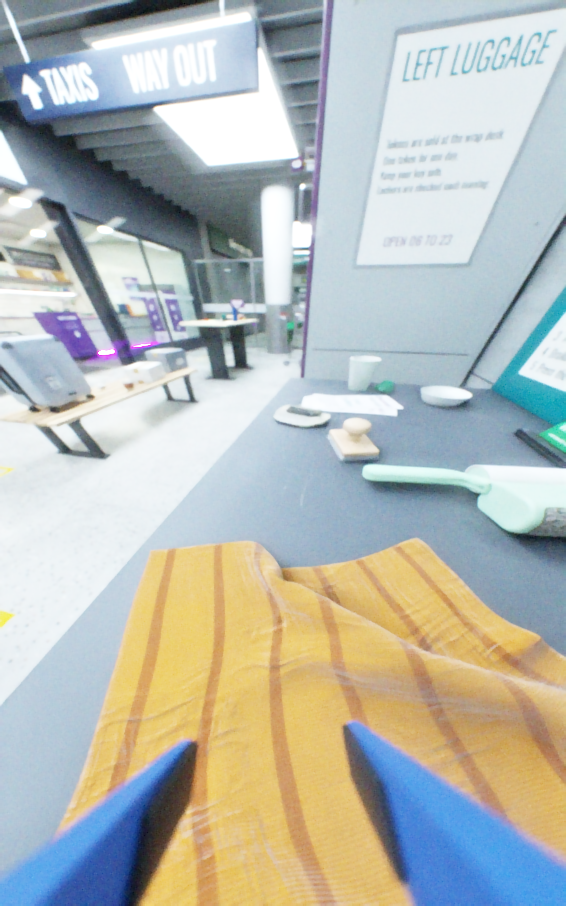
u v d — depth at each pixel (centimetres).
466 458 37.7
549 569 21.6
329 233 68.2
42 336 133.2
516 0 42.2
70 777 11.8
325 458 37.3
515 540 24.3
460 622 17.8
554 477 27.5
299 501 28.9
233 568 21.3
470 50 46.0
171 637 16.8
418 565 21.5
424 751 12.5
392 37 46.6
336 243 69.5
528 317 66.3
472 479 28.0
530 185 55.9
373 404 57.6
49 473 154.7
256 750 12.6
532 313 65.2
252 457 37.4
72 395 152.2
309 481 32.3
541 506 21.6
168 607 18.5
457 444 41.6
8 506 128.9
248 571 20.8
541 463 36.6
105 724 13.3
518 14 42.9
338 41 47.9
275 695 14.3
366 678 14.0
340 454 36.8
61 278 589.2
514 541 24.2
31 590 90.9
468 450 39.8
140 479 150.1
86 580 94.4
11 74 164.7
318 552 22.9
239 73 147.8
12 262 509.6
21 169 247.4
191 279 560.0
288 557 22.4
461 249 65.5
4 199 328.5
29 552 104.9
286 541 23.9
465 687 13.0
